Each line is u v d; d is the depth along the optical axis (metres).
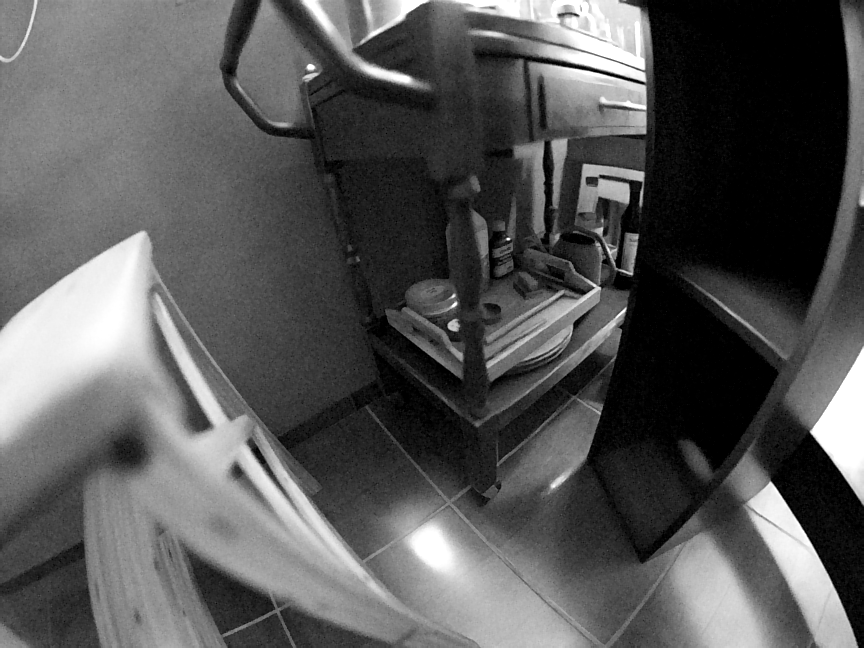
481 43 0.229
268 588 0.130
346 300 0.752
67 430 0.052
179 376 0.568
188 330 0.354
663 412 0.619
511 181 0.907
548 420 0.787
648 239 0.381
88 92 0.261
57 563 0.395
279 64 0.453
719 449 0.581
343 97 0.369
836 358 0.210
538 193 0.996
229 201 0.515
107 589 0.158
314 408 0.812
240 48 0.274
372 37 0.257
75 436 0.054
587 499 0.600
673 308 0.456
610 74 0.355
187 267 0.511
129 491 0.083
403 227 0.765
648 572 0.443
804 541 0.336
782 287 0.279
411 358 0.657
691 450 0.603
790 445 0.334
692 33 0.227
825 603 0.199
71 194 0.317
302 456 0.787
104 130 0.315
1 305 0.263
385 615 0.203
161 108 0.366
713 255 0.361
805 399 0.234
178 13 0.293
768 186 0.352
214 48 0.370
